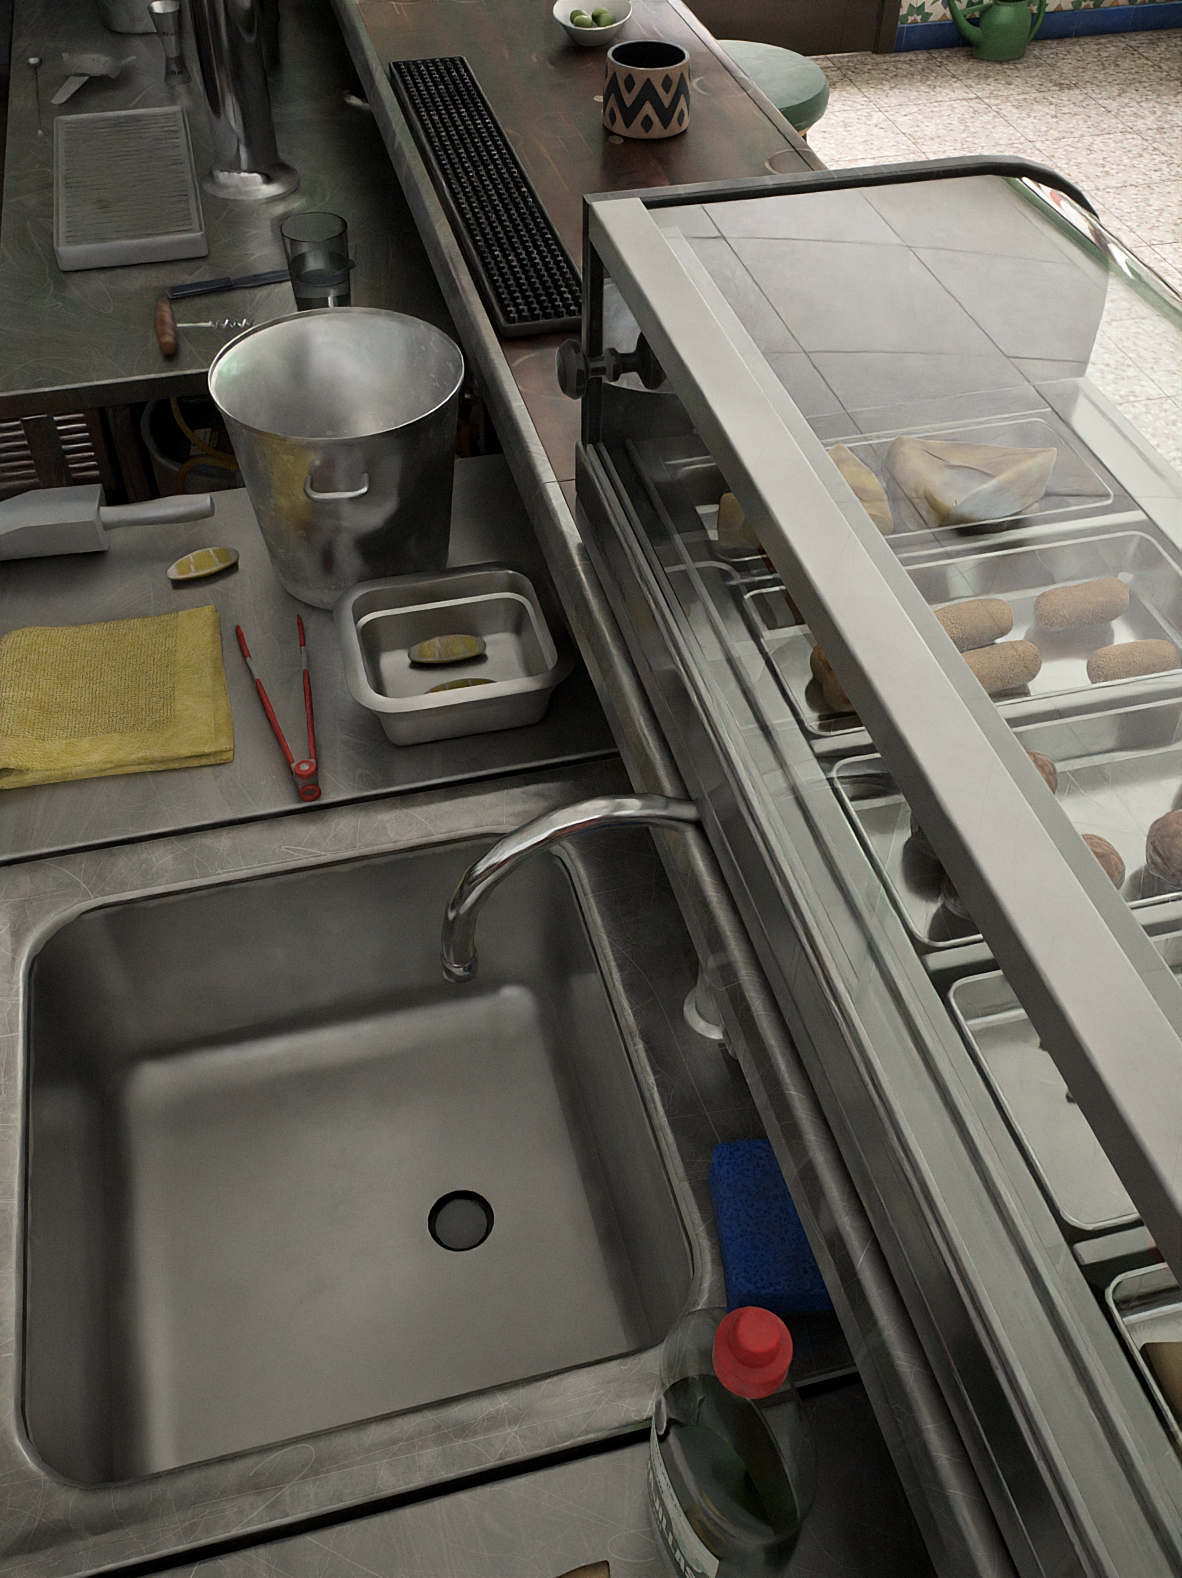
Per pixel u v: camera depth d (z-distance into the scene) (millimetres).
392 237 1723
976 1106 592
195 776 1094
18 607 1232
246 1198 1071
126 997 1086
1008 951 455
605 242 786
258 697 1156
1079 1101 426
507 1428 762
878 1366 604
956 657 550
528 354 1156
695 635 768
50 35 2178
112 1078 1108
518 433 1079
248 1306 1014
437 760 1108
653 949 991
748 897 724
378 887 1079
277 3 2218
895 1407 591
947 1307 552
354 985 1146
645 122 1438
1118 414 943
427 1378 980
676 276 746
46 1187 907
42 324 1569
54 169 1776
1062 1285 539
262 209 1772
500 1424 764
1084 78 4397
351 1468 747
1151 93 4319
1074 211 835
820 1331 804
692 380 676
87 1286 948
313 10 2267
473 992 1177
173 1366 983
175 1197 1071
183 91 2031
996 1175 564
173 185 1754
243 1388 974
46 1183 909
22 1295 820
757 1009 715
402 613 1169
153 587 1253
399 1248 1046
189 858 1040
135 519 1273
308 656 1191
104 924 1032
